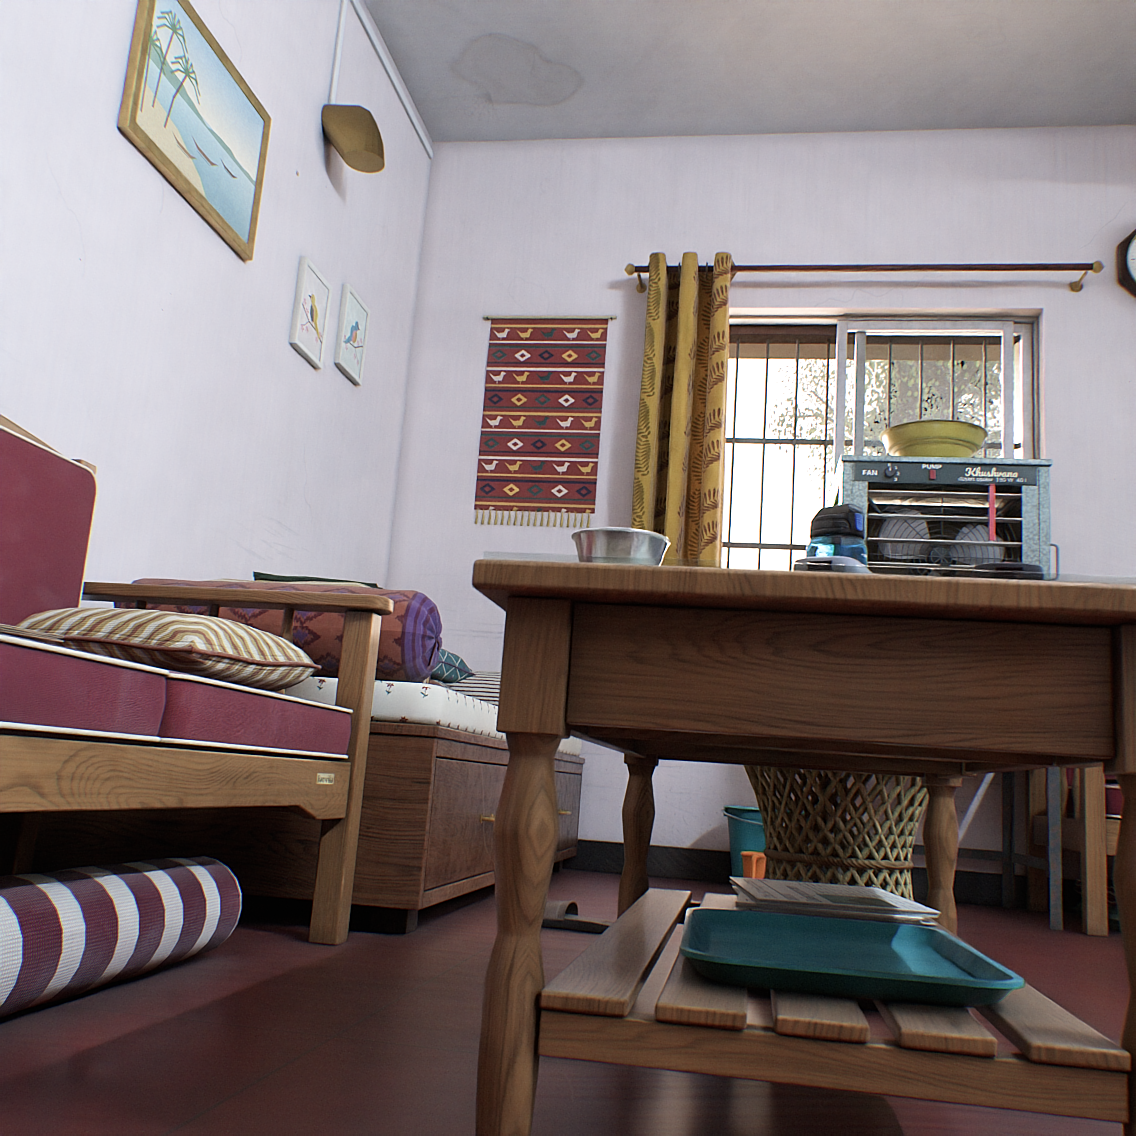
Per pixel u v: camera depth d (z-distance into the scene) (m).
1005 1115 1.064
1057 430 3.717
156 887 1.380
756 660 0.765
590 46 3.683
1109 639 0.732
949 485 3.431
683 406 3.759
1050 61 3.593
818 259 3.970
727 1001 0.746
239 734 1.419
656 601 0.770
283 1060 1.072
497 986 0.738
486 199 4.225
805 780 1.910
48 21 2.019
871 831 3.554
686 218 4.081
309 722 1.637
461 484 4.009
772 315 4.022
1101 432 3.693
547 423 4.000
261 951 1.671
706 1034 0.719
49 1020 1.162
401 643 2.029
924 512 3.635
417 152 4.131
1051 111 3.847
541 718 0.766
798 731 0.751
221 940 1.561
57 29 2.045
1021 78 3.686
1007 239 3.876
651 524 3.762
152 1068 1.013
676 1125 0.956
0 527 1.694
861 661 0.754
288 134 3.031
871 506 3.666
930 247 3.914
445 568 3.954
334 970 1.560
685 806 3.659
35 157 1.999
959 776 1.350
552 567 0.764
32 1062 1.005
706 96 3.903
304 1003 1.332
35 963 1.113
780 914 1.117
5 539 1.706
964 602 0.716
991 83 3.723
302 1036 1.171
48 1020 1.161
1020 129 3.950
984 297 3.847
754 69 3.739
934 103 3.850
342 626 2.044
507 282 4.142
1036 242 3.858
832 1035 0.704
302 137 3.122
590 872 3.598
